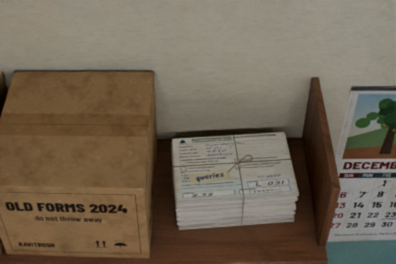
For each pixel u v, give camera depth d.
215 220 1.181
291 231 1.187
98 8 1.111
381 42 1.172
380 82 1.241
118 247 1.124
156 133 1.289
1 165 1.038
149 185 1.120
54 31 1.143
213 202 1.139
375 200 1.499
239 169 1.177
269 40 1.167
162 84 1.237
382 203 1.508
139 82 1.169
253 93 1.257
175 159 1.195
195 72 1.218
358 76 1.230
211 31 1.151
